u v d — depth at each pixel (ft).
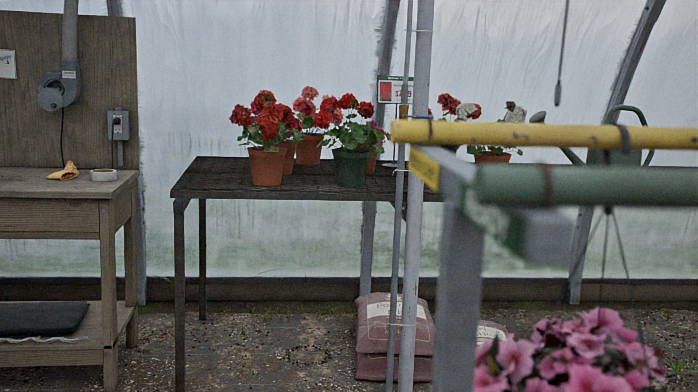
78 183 8.831
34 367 9.625
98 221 8.533
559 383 3.239
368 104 9.037
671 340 11.490
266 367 9.854
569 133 3.073
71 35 9.206
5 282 11.869
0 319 9.258
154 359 9.986
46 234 8.494
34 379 9.280
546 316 12.327
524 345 3.308
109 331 8.827
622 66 11.185
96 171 9.211
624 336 3.440
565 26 3.911
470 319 2.468
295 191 8.379
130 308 10.134
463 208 2.222
